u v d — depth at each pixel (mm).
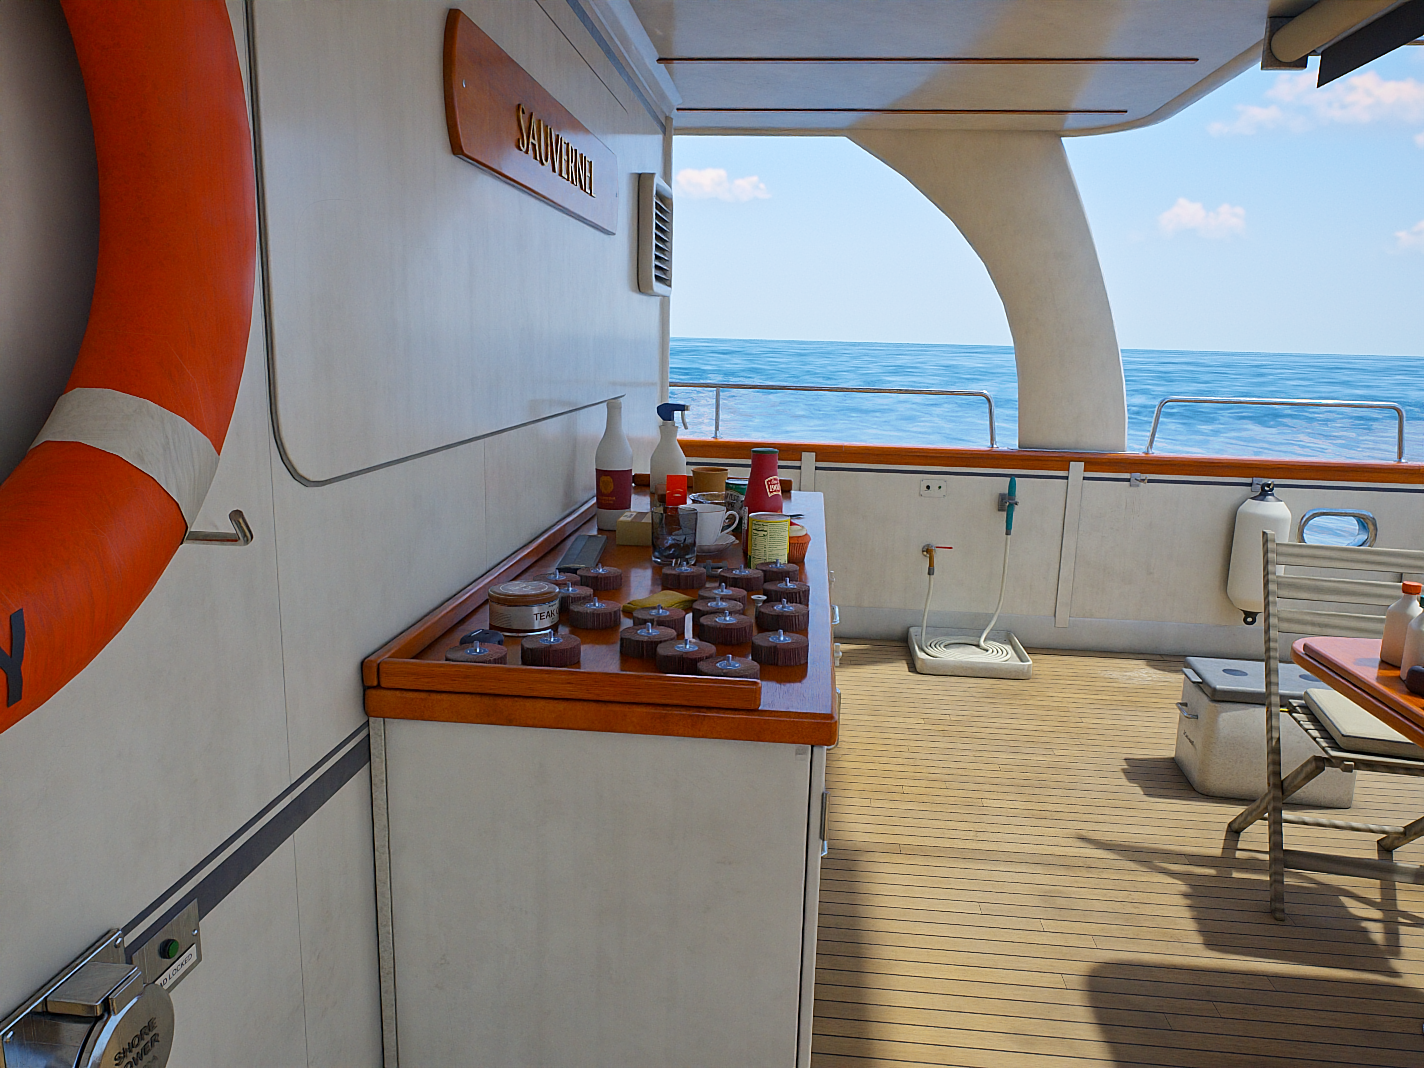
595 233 2310
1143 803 2948
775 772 1173
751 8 2386
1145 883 2506
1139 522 4300
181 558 838
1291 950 2241
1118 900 2426
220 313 701
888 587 4462
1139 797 2986
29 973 690
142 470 634
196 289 686
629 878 1219
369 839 1235
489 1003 1272
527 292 1787
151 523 635
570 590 1564
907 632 4487
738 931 1218
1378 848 2715
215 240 696
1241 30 2455
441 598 1445
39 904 696
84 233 711
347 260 1098
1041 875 2532
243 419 920
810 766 1208
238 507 919
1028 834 2742
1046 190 3772
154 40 646
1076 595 4387
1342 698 2392
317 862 1102
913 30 2522
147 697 802
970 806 2900
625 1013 1255
